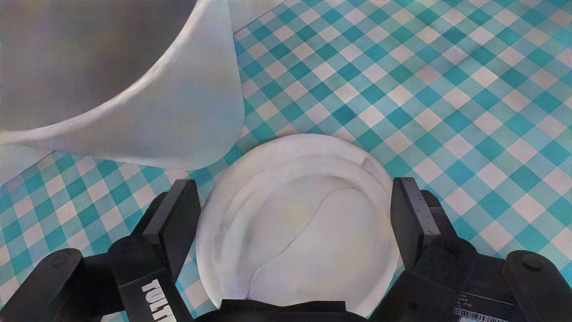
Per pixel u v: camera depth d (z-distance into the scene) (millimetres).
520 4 430
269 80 439
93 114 78
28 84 133
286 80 435
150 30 178
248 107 427
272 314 89
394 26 445
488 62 403
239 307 92
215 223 142
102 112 78
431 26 437
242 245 135
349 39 447
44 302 93
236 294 133
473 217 335
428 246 113
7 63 126
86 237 387
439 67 410
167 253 121
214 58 105
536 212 328
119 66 183
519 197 336
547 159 347
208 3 83
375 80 416
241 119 188
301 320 87
